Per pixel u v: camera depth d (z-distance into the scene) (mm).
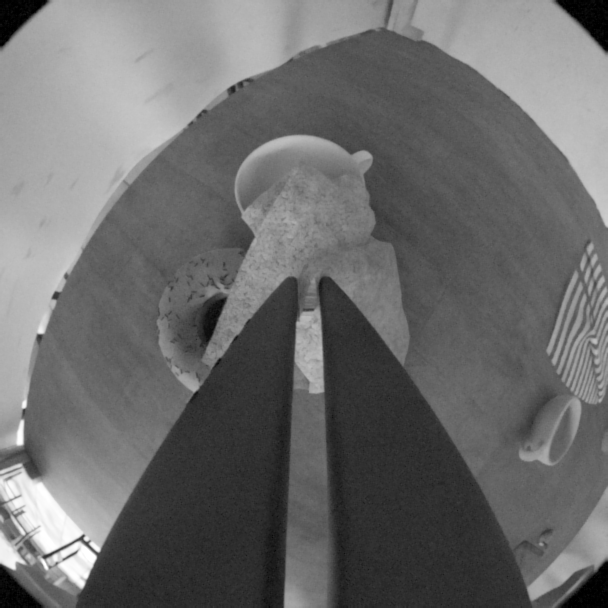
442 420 219
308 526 206
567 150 252
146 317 229
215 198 241
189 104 230
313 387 146
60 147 127
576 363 220
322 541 203
